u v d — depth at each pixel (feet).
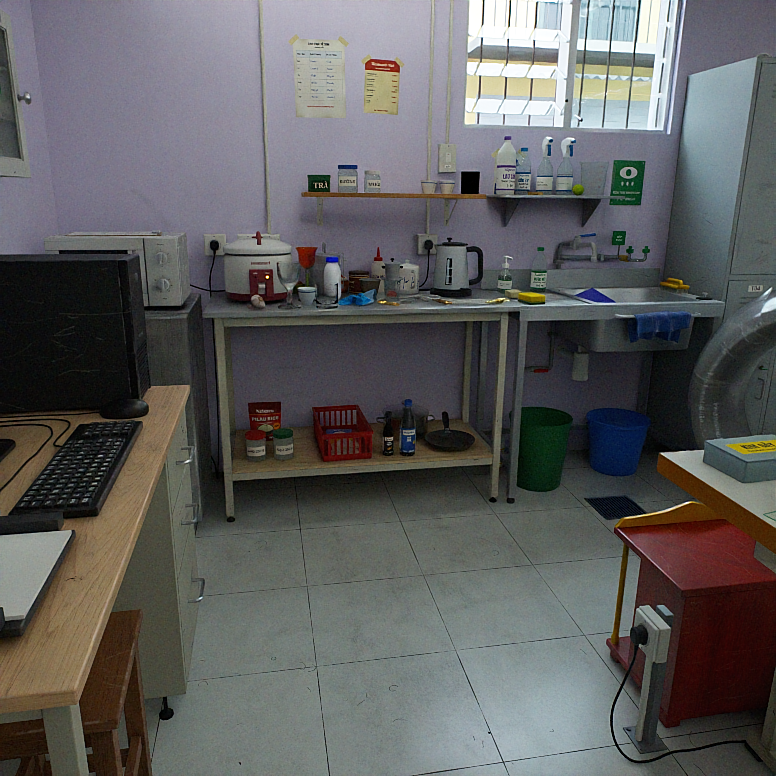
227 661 6.097
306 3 8.722
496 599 7.085
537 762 5.045
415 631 6.549
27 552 3.013
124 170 8.863
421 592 7.195
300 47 8.849
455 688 5.795
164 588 5.044
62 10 8.245
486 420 10.861
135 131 8.760
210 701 5.614
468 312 8.386
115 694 3.602
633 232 10.443
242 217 9.302
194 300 8.670
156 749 5.123
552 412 10.081
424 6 8.995
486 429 10.663
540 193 9.457
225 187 9.154
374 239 9.725
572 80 9.725
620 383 11.135
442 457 9.018
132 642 4.021
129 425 4.725
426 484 9.897
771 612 5.200
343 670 5.999
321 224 9.511
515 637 6.477
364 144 9.338
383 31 8.986
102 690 3.630
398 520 8.788
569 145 9.531
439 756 5.089
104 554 3.179
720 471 4.153
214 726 5.351
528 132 9.715
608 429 10.029
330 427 9.946
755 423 10.050
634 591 7.259
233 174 9.127
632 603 7.043
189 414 7.983
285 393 10.110
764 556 3.763
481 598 7.100
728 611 5.115
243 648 6.274
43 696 2.302
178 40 8.566
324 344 10.014
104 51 8.447
